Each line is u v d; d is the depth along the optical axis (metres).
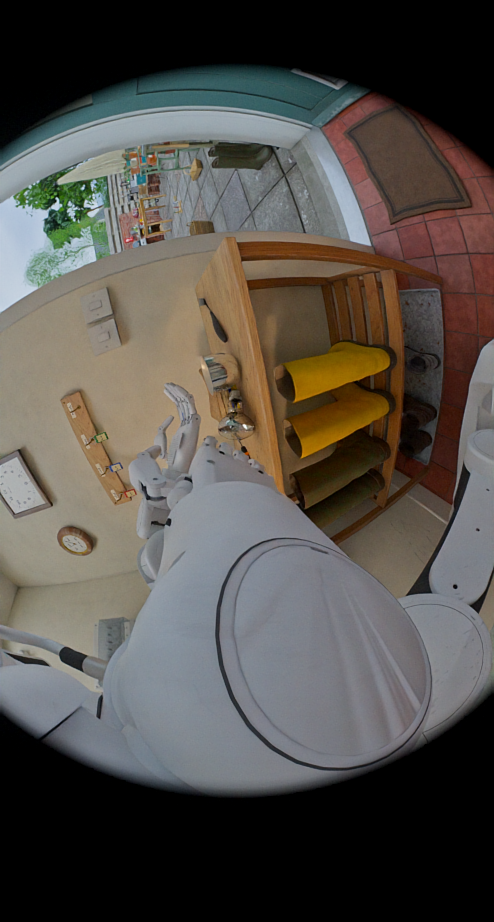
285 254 0.305
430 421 0.752
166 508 0.326
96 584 0.778
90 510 0.692
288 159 0.630
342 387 0.707
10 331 0.400
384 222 0.514
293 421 0.521
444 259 0.387
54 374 0.510
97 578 0.812
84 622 0.574
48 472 0.593
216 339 0.527
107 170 1.488
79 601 0.675
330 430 0.495
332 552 0.054
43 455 0.570
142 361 0.594
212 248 0.514
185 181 2.072
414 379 0.778
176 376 0.642
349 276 0.538
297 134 0.398
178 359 0.626
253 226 1.381
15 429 0.504
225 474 0.149
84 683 0.301
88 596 0.708
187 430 0.356
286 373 0.538
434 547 0.579
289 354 0.731
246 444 0.599
